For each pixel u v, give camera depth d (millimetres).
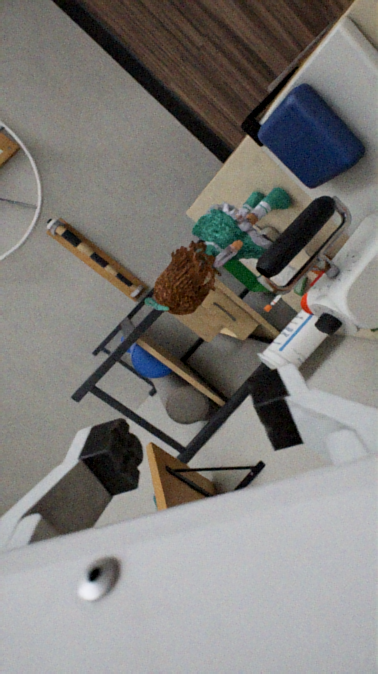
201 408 1159
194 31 1425
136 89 1836
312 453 732
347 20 282
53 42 1730
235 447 968
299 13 1095
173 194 1935
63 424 1939
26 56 1712
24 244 1801
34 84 1732
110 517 1243
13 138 1738
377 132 340
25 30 1699
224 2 1229
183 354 2044
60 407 1926
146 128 1868
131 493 1257
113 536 54
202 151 1944
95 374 1015
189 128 1913
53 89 1753
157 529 52
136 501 1181
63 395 1923
